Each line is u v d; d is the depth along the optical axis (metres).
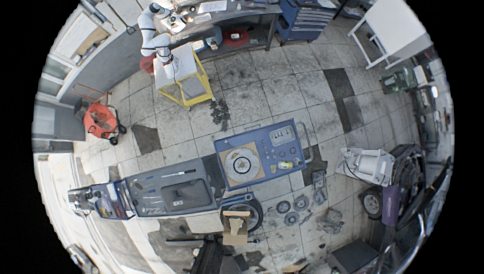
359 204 1.933
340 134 2.010
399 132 2.017
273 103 2.034
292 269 1.854
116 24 0.884
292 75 2.062
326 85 2.057
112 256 1.786
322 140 2.004
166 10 0.735
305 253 1.881
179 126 2.012
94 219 1.870
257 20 1.834
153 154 1.987
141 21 0.593
